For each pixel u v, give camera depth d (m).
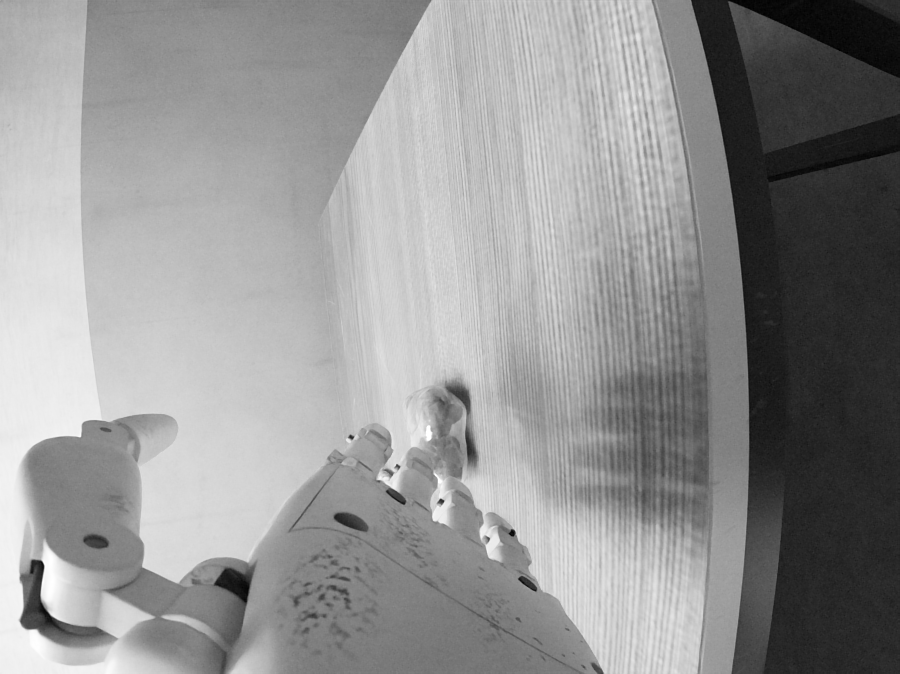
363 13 0.966
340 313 0.723
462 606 0.073
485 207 0.221
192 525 0.862
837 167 0.644
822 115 0.647
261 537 0.080
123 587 0.058
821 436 0.730
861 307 0.642
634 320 0.138
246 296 0.899
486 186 0.217
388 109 0.354
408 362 0.383
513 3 0.171
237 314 0.894
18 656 0.729
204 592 0.062
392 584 0.066
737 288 0.118
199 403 0.870
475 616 0.072
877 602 0.620
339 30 0.949
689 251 0.115
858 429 0.661
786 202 0.750
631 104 0.125
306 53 0.927
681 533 0.126
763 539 0.141
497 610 0.080
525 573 0.140
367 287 0.503
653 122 0.119
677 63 0.111
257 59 0.893
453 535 0.117
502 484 0.240
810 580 0.745
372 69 0.976
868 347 0.637
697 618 0.120
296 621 0.051
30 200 0.748
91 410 0.798
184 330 0.860
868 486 0.642
